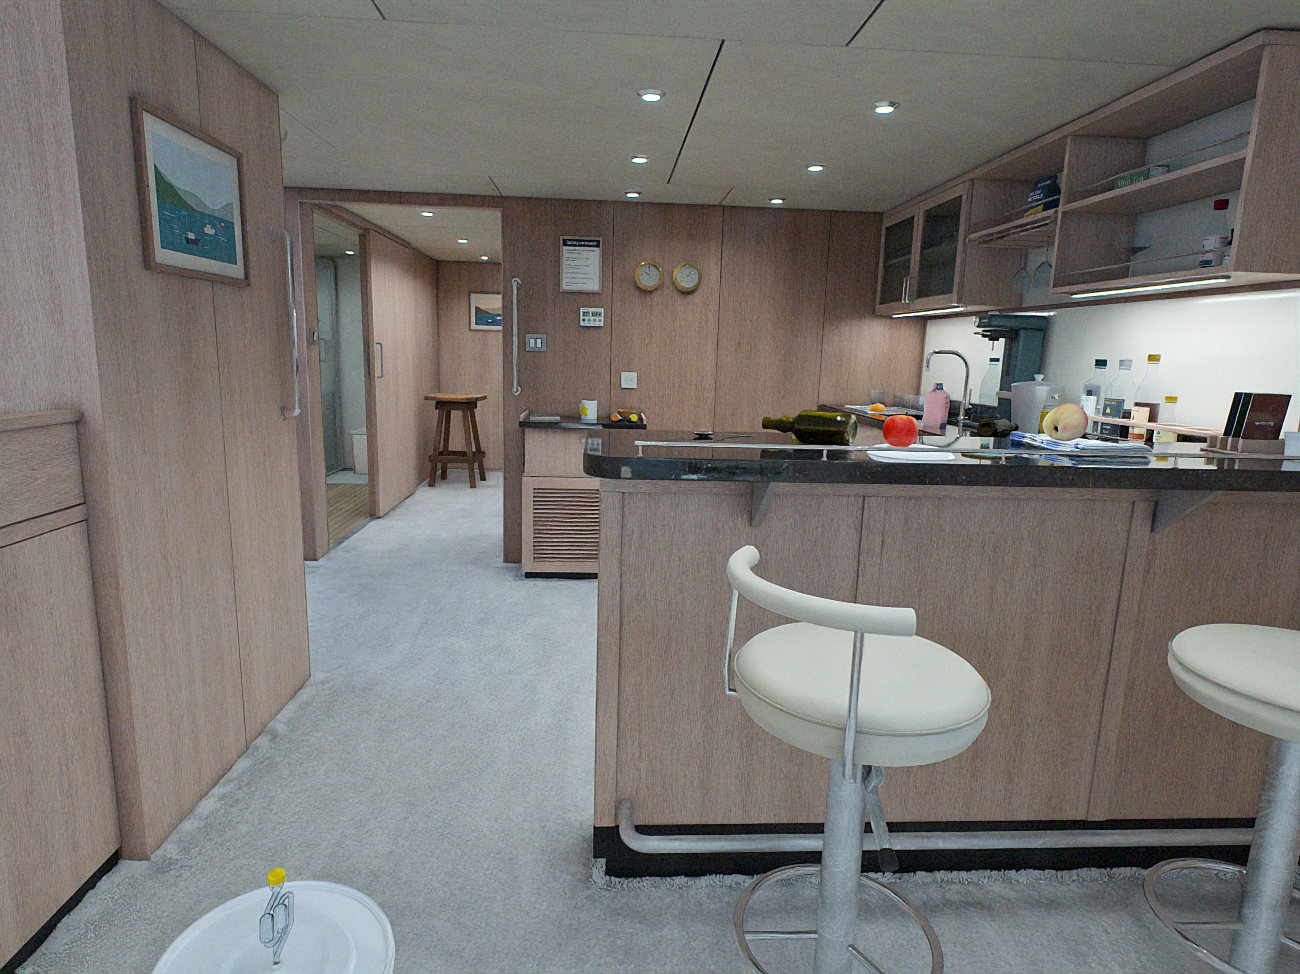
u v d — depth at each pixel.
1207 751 1.706
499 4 1.657
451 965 1.453
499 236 5.191
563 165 3.107
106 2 1.517
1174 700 1.677
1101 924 1.609
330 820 1.880
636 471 1.289
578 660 2.886
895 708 0.964
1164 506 1.561
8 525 1.361
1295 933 1.600
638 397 4.005
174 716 1.807
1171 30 1.685
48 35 1.395
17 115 1.421
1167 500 1.553
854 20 1.683
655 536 1.534
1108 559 1.605
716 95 2.203
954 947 1.534
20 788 1.393
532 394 3.967
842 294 3.972
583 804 1.977
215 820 1.867
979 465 1.326
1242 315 2.025
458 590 3.664
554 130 2.609
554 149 2.860
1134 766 1.701
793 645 1.137
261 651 2.267
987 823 1.701
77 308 1.485
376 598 3.512
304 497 3.992
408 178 3.442
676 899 1.645
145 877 1.663
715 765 1.636
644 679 1.590
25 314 1.486
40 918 1.449
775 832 1.672
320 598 3.488
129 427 1.615
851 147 2.710
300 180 3.556
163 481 1.744
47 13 1.389
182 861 1.714
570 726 2.382
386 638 3.044
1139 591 1.616
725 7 1.638
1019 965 1.494
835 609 0.919
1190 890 1.722
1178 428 2.067
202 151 1.873
